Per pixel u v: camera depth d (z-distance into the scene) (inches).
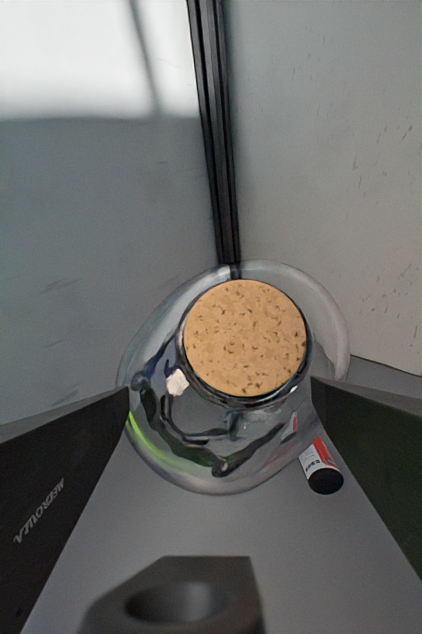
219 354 2.41
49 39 12.38
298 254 21.01
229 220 22.40
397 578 10.25
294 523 12.29
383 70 13.12
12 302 14.21
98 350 18.88
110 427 3.50
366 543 11.29
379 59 13.04
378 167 15.00
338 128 15.45
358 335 20.51
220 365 2.39
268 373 2.32
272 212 20.79
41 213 14.17
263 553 11.51
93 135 14.79
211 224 23.37
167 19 15.96
